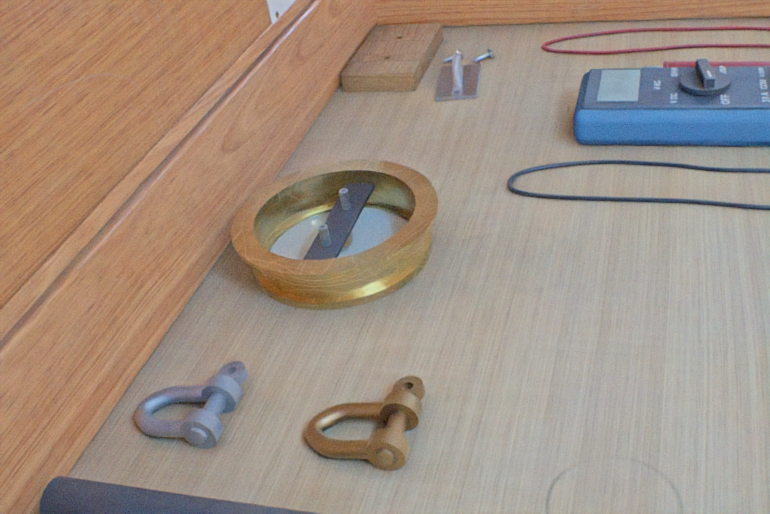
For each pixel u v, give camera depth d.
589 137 0.669
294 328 0.550
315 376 0.510
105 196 0.498
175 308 0.572
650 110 0.649
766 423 0.431
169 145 0.557
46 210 0.450
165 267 0.558
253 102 0.666
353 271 0.534
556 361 0.491
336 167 0.639
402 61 0.821
